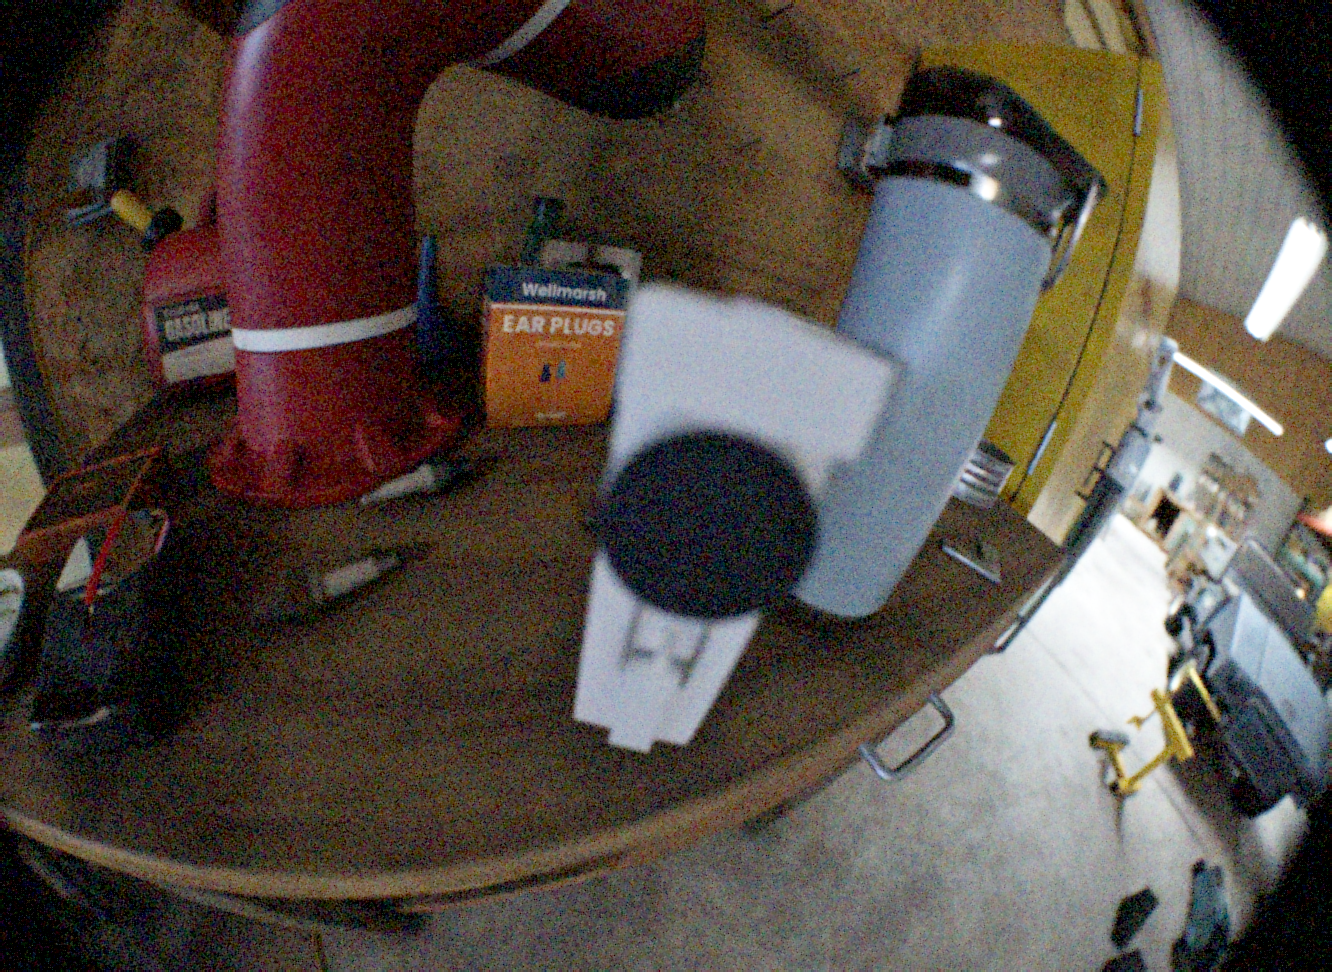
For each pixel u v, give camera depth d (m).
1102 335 0.355
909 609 0.228
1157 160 0.184
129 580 0.084
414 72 0.124
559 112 0.394
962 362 0.120
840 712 0.161
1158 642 1.652
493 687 0.144
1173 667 1.418
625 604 0.106
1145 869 0.447
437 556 0.192
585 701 0.134
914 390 0.132
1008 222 0.091
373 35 0.089
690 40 0.182
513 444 0.297
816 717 0.158
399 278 0.210
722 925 0.603
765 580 0.078
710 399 0.066
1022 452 0.505
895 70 0.481
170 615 0.099
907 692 0.176
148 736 0.065
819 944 0.559
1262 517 1.993
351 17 0.075
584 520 0.230
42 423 0.209
